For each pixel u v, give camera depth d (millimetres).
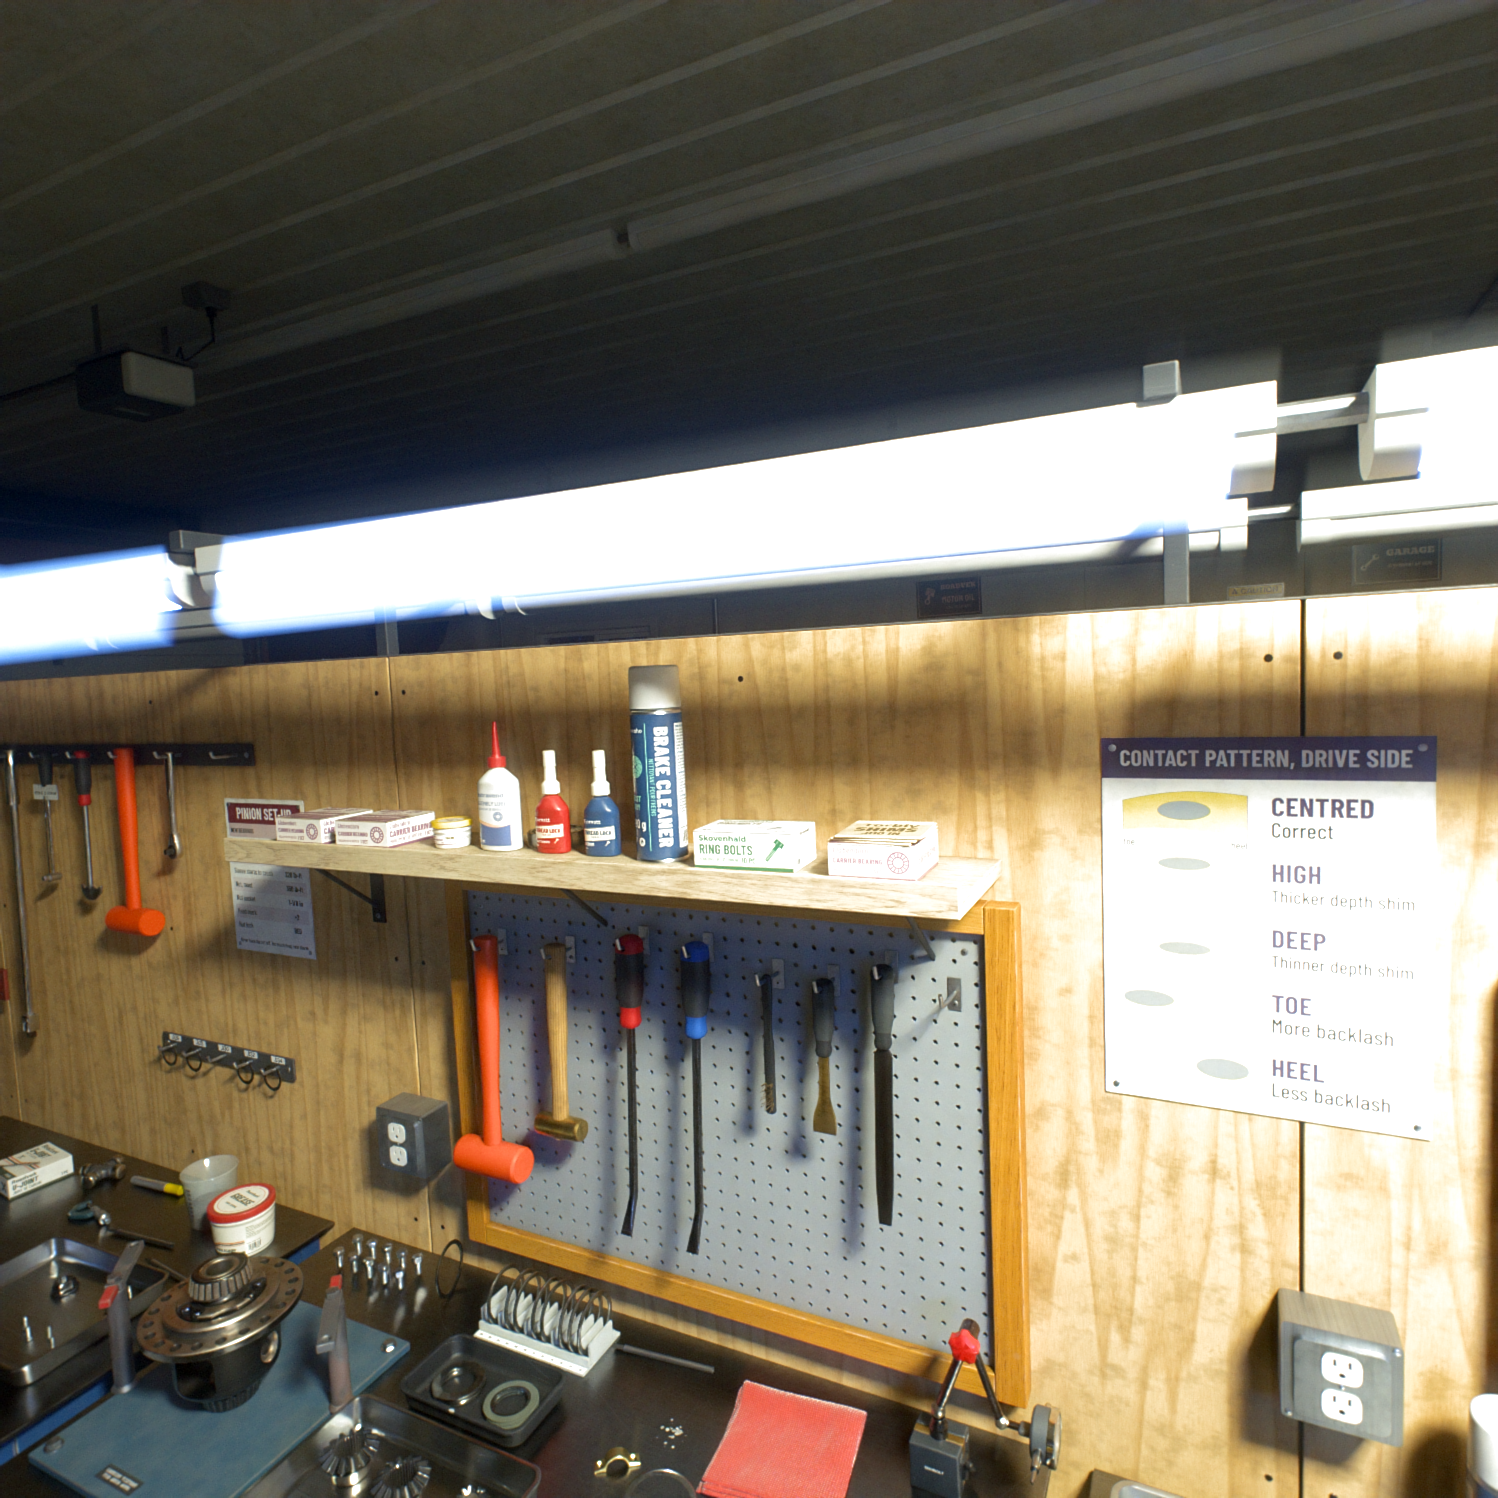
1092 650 1019
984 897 1097
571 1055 1368
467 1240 1528
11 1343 1385
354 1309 1431
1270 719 950
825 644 1157
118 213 2641
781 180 2568
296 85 2089
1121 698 1011
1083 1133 1070
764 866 1067
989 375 4506
